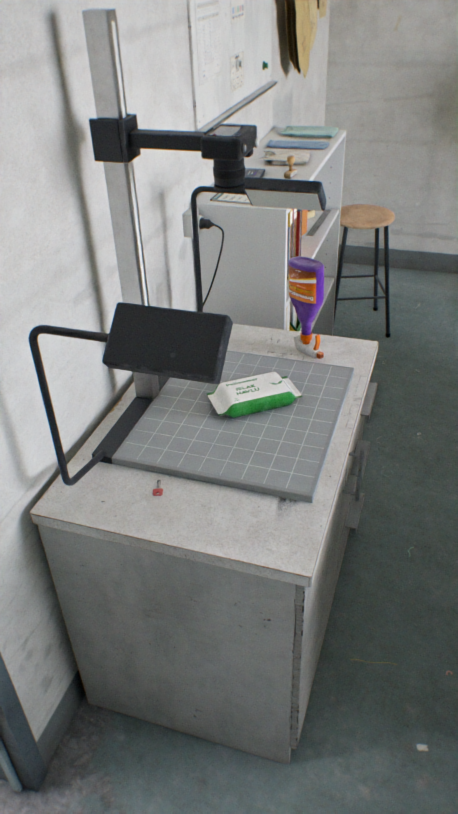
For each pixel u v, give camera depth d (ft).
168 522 4.348
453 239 12.740
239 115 7.578
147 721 5.758
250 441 4.913
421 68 11.285
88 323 4.984
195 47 6.006
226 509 4.428
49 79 4.051
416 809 5.103
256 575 4.157
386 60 11.382
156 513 4.421
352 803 5.155
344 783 5.279
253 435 4.971
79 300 4.805
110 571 4.638
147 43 5.186
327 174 9.120
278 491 4.477
